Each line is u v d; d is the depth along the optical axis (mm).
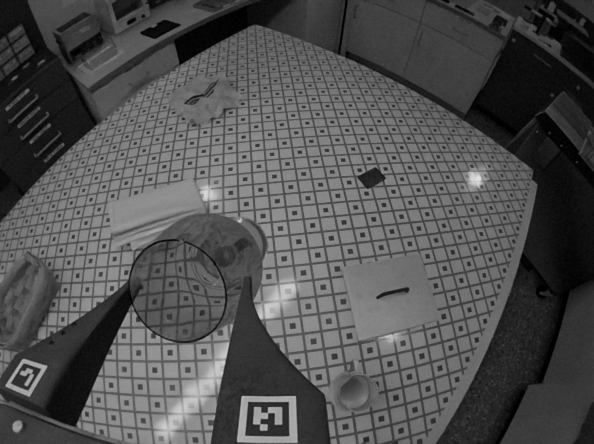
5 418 59
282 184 779
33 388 78
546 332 1407
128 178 772
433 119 936
